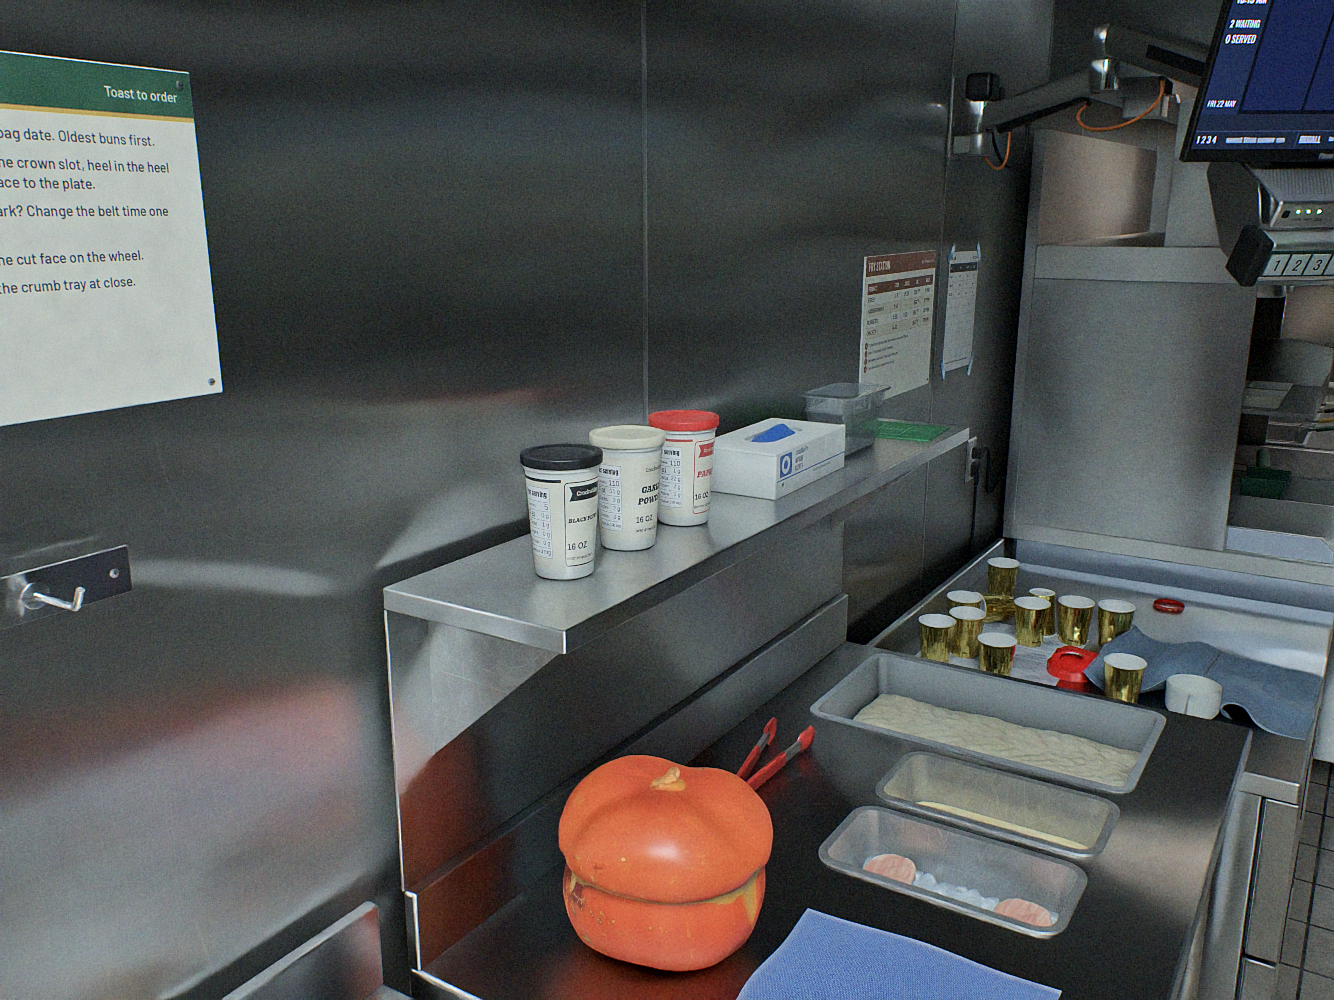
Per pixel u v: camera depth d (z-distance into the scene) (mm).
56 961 978
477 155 1276
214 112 994
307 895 1211
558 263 1424
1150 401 2904
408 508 1258
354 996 1237
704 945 1251
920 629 2423
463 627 1148
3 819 922
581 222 1453
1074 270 2933
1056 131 2978
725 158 1733
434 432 1277
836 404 2214
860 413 2323
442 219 1243
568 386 1476
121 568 950
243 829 1126
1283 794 1958
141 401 967
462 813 1359
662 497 1426
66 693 951
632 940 1250
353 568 1202
